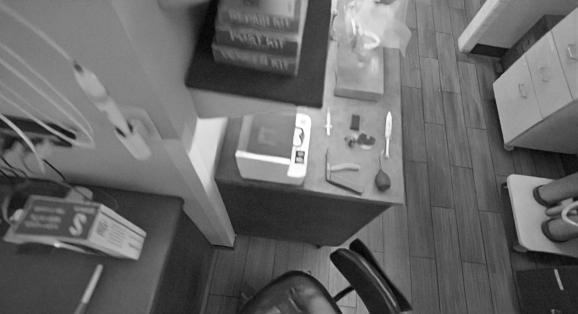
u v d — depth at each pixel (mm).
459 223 1875
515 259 1821
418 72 2349
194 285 1308
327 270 1672
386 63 1155
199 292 1431
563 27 1754
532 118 1836
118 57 384
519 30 2281
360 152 984
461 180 2001
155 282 782
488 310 1683
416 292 1679
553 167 2124
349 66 1063
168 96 486
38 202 592
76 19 338
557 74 1723
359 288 1039
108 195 854
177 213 862
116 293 762
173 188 821
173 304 1039
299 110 1025
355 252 998
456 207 1917
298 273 1180
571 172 2072
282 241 1708
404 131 2111
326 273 1665
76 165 739
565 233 1675
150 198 868
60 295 749
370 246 1754
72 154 680
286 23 503
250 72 564
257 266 1640
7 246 783
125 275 781
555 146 1998
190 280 1226
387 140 1003
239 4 491
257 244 1686
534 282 1568
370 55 1094
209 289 1570
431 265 1750
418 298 1667
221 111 622
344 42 1106
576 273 1390
